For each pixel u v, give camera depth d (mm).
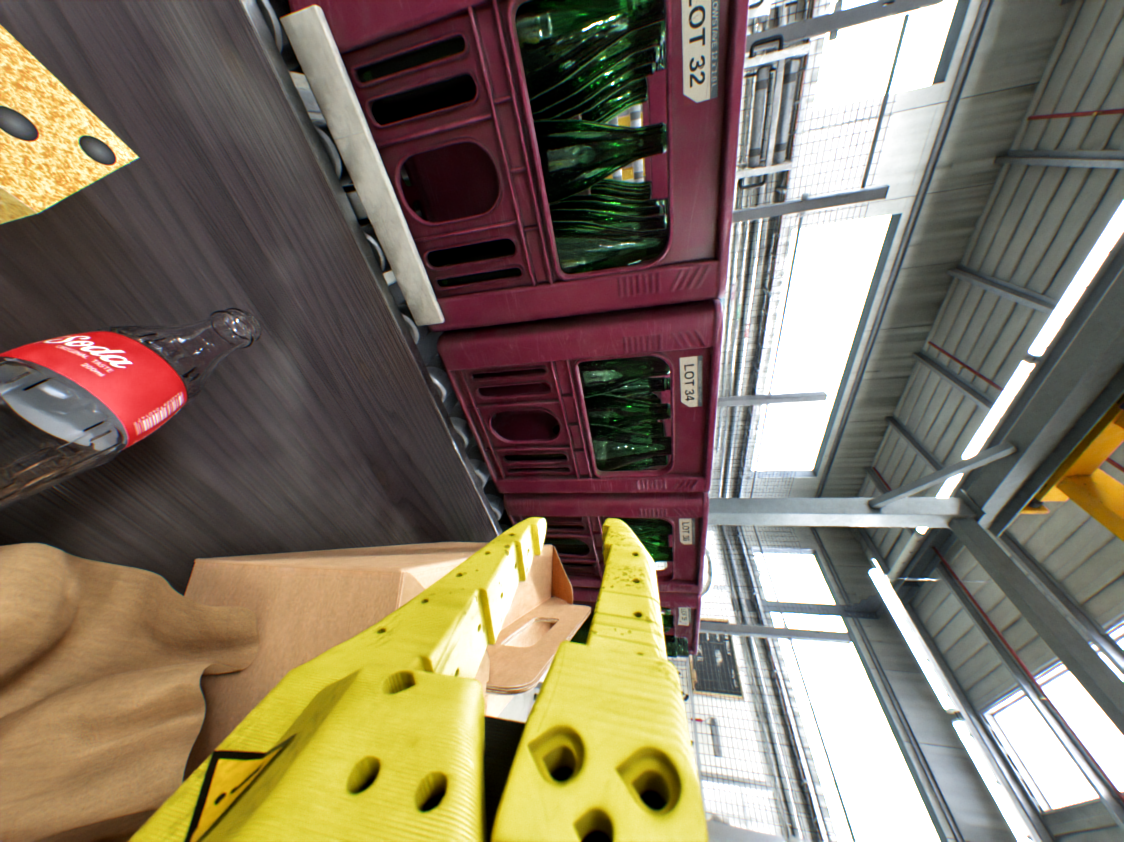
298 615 186
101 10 188
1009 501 2785
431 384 463
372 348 362
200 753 175
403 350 409
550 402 480
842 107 4438
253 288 254
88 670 165
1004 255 4606
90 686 148
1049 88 4001
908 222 5012
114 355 154
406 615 75
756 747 3666
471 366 460
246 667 184
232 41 250
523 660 224
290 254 283
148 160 203
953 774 5262
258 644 184
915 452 6312
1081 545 3954
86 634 169
